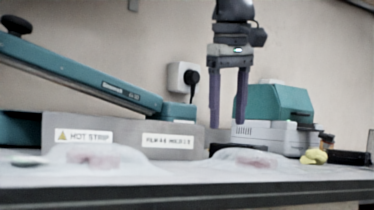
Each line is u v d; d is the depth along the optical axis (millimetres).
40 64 725
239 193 487
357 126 1718
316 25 1460
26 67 725
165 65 1127
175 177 481
